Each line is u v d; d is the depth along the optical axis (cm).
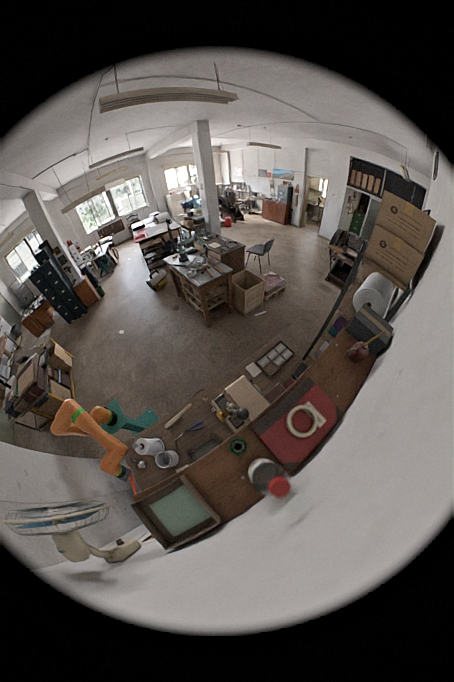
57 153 83.0
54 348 224.6
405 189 138.9
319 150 253.1
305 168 344.1
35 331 327.7
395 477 8.7
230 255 250.1
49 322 373.9
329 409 45.0
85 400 227.6
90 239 528.5
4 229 207.3
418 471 5.9
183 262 251.4
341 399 48.5
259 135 294.9
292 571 5.9
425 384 14.6
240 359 247.5
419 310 31.7
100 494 71.3
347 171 242.1
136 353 272.3
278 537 14.9
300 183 400.4
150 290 370.5
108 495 77.0
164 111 100.3
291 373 139.3
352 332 61.2
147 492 37.9
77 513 17.6
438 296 19.7
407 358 27.2
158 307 331.9
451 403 6.3
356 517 8.6
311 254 411.4
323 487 21.1
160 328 298.3
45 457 52.7
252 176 527.0
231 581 7.6
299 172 368.3
